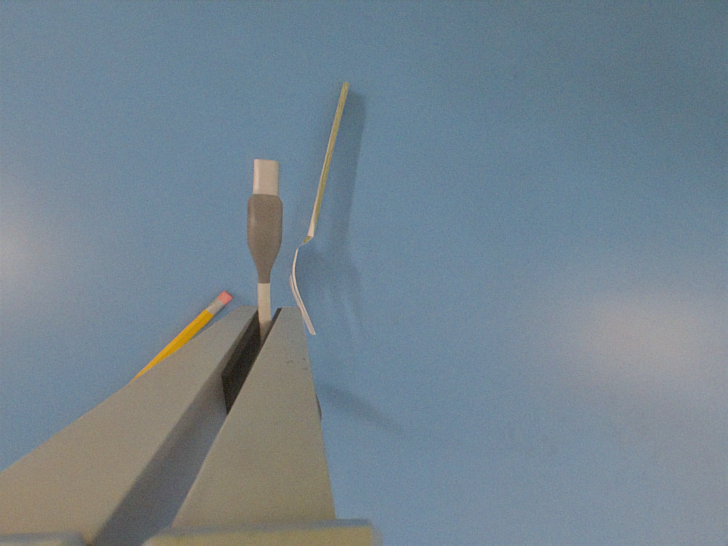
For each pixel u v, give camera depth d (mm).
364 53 249
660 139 268
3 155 203
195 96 226
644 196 255
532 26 274
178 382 59
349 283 214
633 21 289
